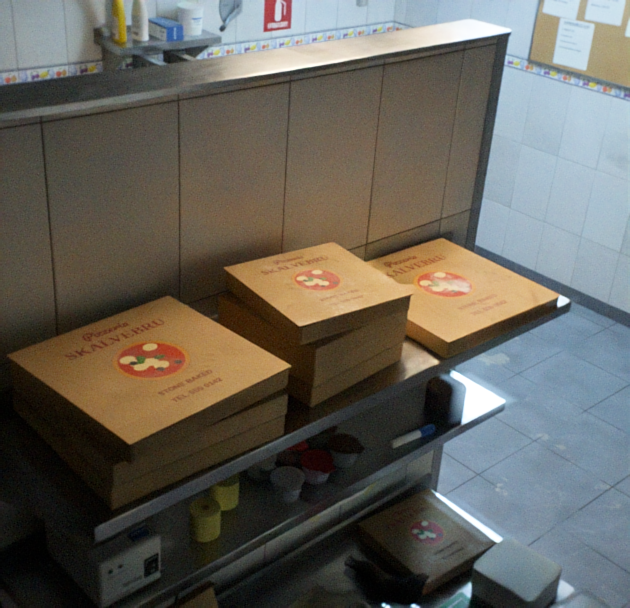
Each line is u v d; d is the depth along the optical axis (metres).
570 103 5.454
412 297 2.071
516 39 5.601
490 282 2.162
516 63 5.644
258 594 2.377
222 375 1.597
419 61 2.090
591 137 5.416
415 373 1.881
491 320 2.005
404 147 2.168
